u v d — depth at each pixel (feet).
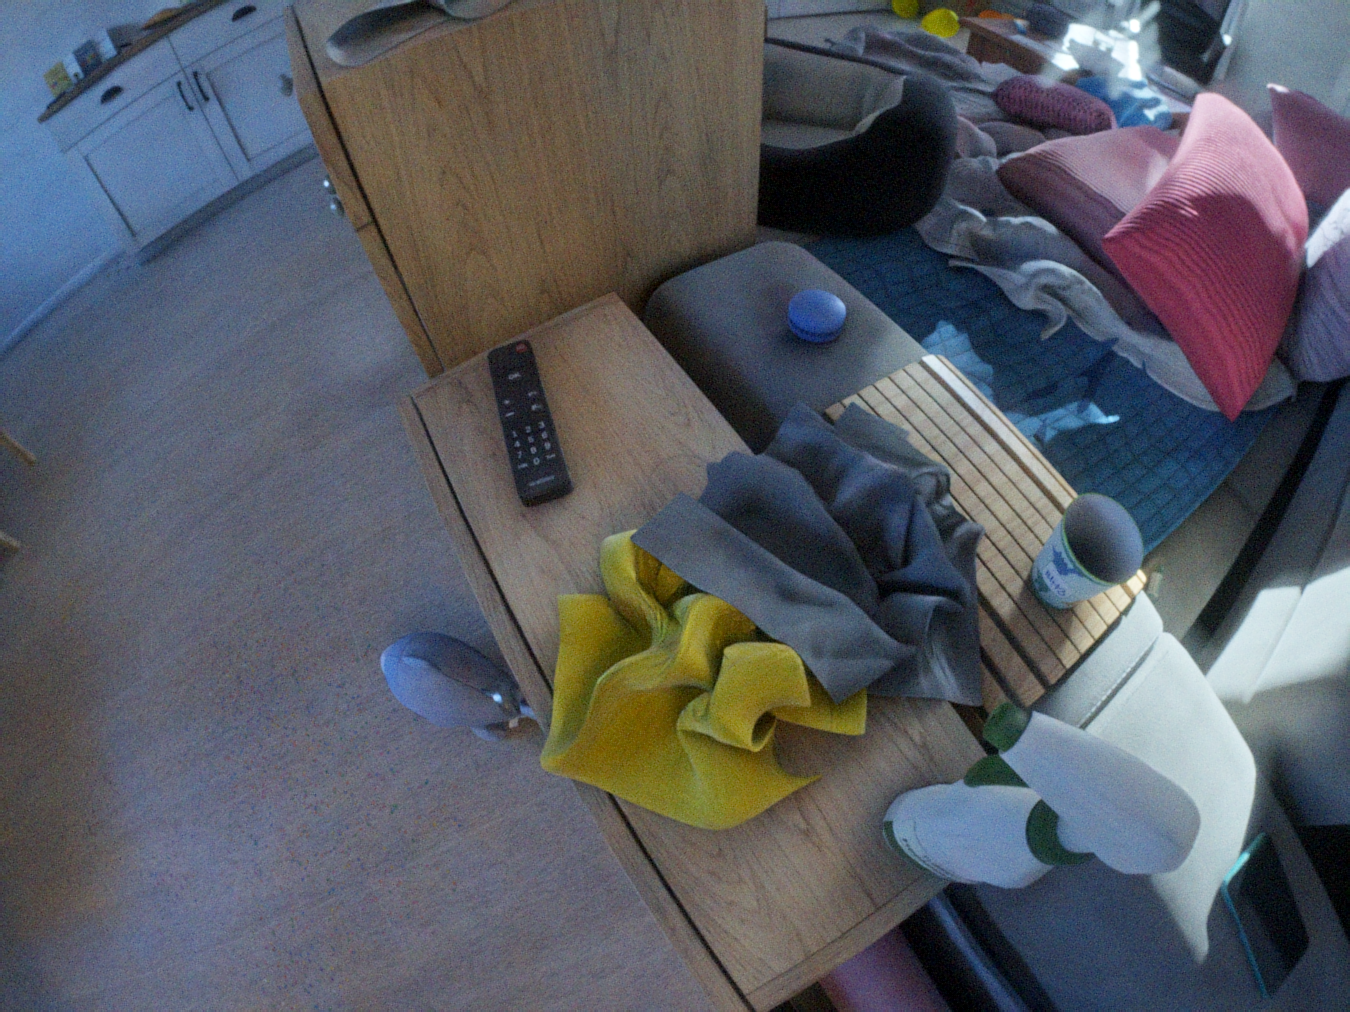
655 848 1.185
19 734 2.913
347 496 3.849
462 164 1.443
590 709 1.194
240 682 3.215
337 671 3.255
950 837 0.830
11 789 2.667
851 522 1.533
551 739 1.257
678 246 2.131
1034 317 2.431
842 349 1.874
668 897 1.136
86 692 3.138
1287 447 2.146
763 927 1.090
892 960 1.827
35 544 3.832
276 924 2.494
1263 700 1.247
